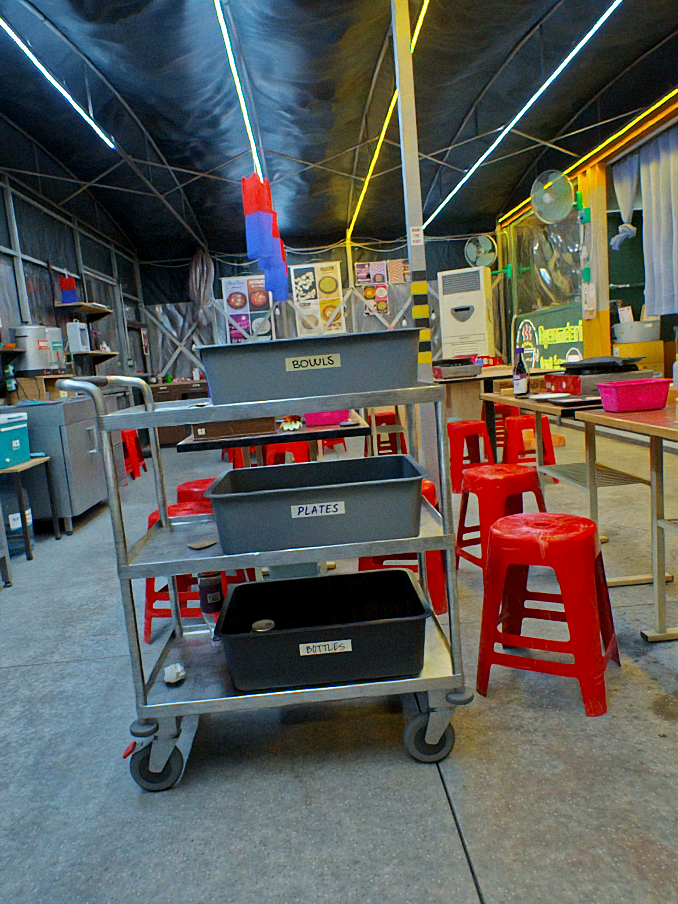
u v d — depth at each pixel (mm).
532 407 2476
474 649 2113
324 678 1534
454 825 1340
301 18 3560
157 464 1813
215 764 1619
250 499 1459
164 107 4826
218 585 1765
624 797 1377
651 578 2525
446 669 1555
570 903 1130
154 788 1526
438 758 1541
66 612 2789
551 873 1197
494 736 1633
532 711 1728
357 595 1854
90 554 3690
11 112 4934
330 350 1423
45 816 1481
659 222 5288
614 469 2805
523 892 1161
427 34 4054
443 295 8590
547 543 1698
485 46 4091
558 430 7052
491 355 8596
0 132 5058
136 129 5582
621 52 4713
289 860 1285
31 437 4065
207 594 1755
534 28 4209
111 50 3752
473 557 2643
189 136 5511
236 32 3843
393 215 8306
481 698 1815
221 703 1469
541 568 2811
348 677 1536
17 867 1331
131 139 5738
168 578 1859
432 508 1703
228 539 1481
